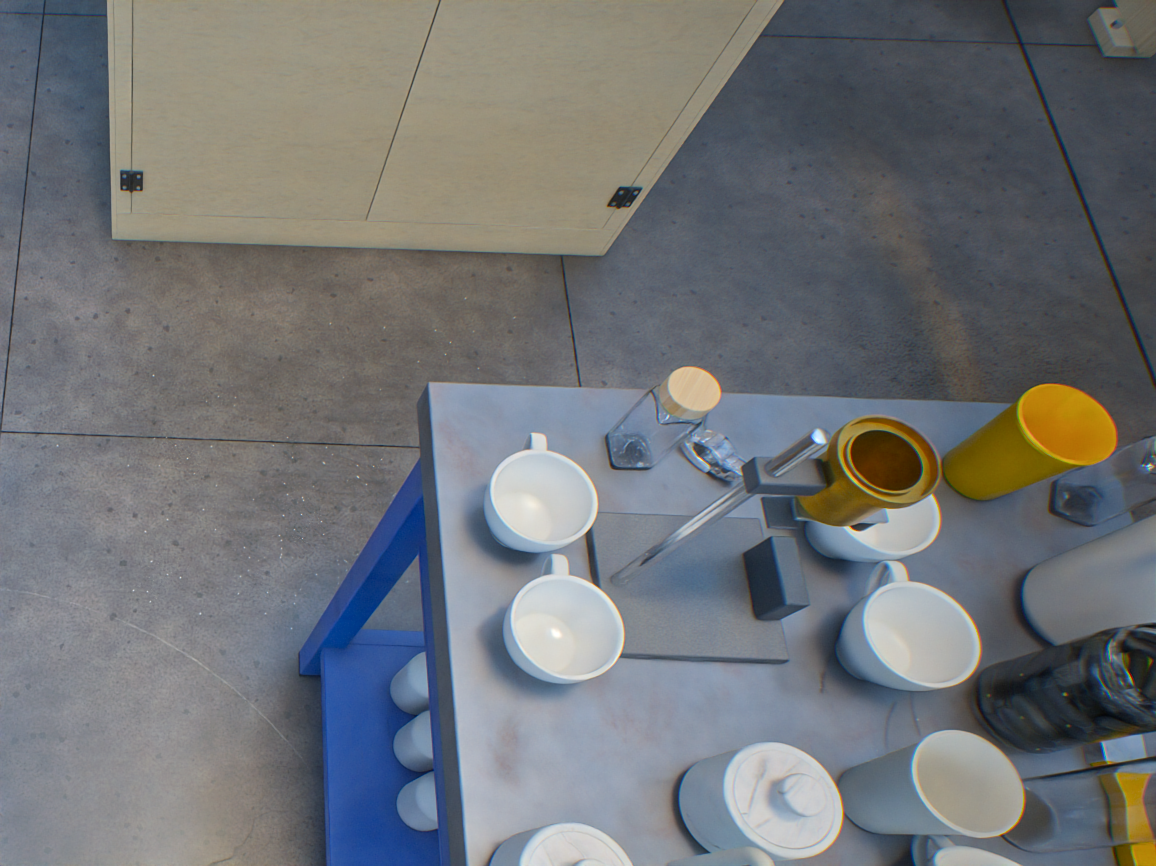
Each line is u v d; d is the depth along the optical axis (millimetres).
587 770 774
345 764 1452
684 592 816
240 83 1644
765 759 704
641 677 802
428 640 1062
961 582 832
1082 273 1998
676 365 1918
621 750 780
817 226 2042
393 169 1812
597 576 823
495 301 1973
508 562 839
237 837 1591
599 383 1903
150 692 1678
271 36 1555
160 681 1686
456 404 896
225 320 1956
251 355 1926
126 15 1531
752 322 1955
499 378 1907
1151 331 1947
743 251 2018
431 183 1841
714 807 707
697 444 869
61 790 1618
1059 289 1984
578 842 683
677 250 2019
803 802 668
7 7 2274
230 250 2019
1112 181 2086
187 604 1737
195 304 1971
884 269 2002
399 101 1665
